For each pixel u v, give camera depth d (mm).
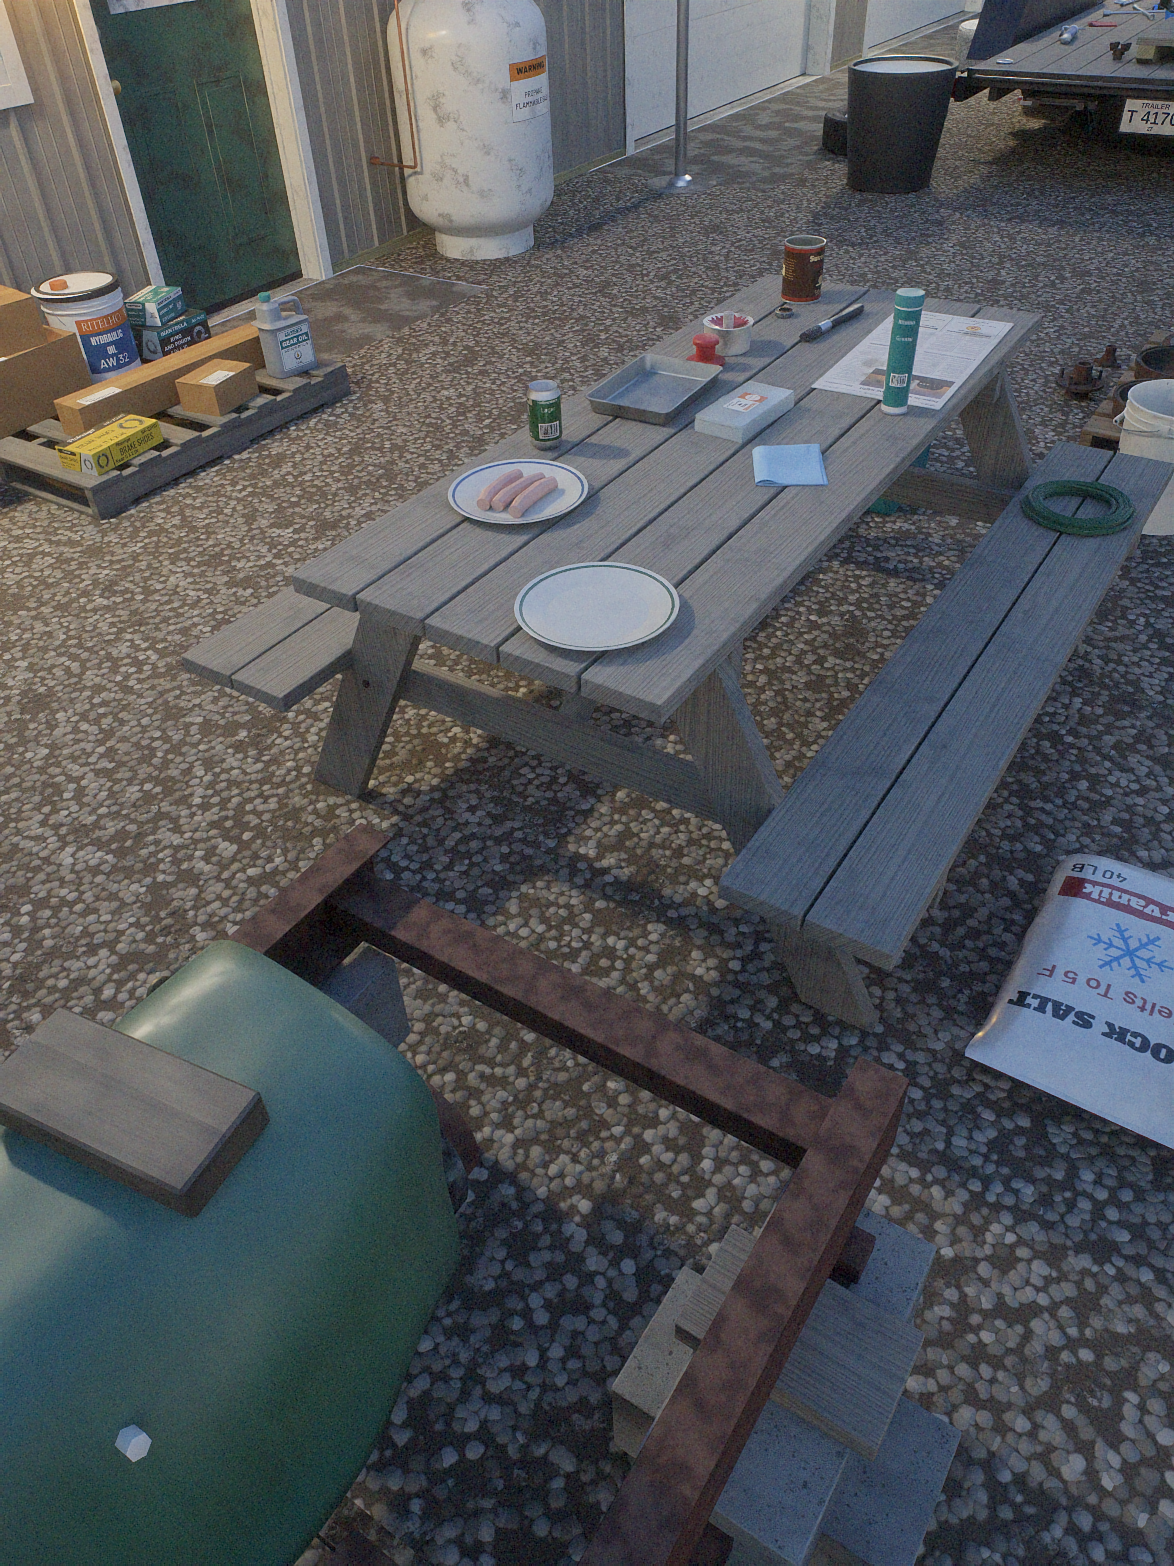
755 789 1853
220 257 5221
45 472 3735
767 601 1794
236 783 2654
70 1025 873
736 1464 1180
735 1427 1048
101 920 2334
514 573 1872
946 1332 1639
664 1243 1758
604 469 2158
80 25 4233
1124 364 4386
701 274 5450
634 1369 1437
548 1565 1440
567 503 2032
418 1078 913
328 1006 926
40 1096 825
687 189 6681
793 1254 1165
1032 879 2319
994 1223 1762
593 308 5133
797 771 2608
